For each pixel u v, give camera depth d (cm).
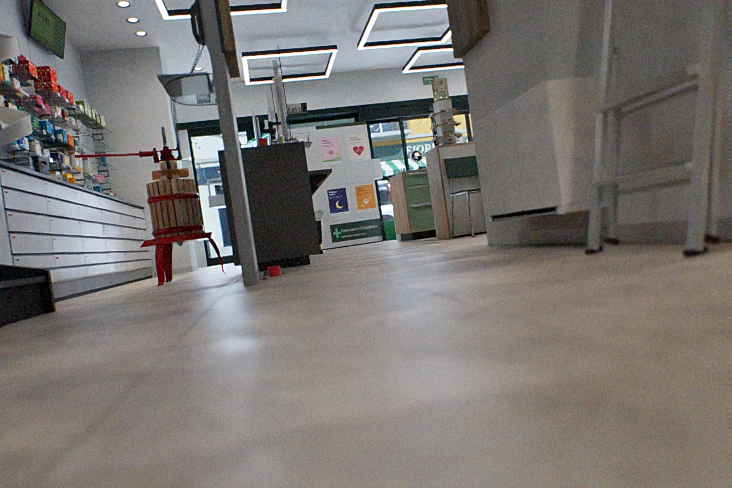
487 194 264.7
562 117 199.8
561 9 216.4
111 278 523.2
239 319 136.6
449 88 963.6
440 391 54.8
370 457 41.1
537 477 34.4
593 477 33.4
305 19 686.0
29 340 158.0
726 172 151.2
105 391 76.7
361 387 60.3
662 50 167.7
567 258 172.1
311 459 42.4
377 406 52.9
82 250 447.6
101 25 621.1
